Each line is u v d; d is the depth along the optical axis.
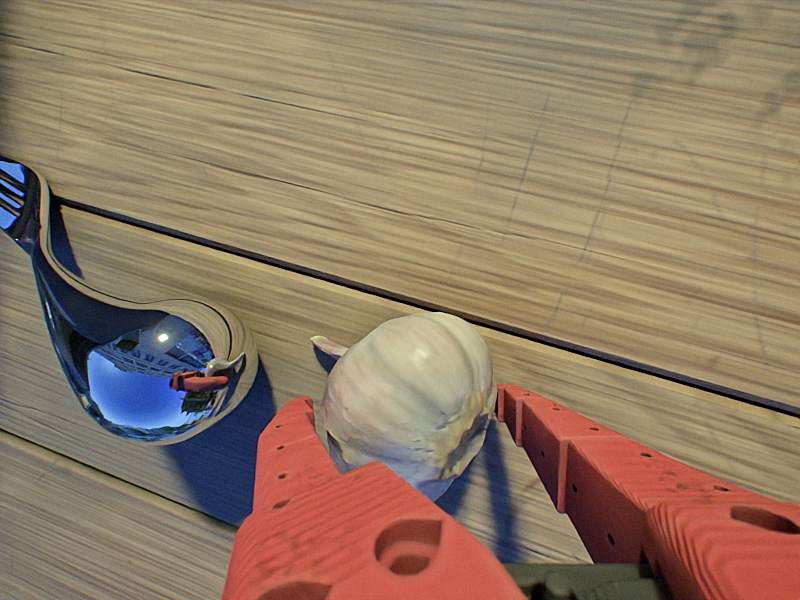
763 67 0.085
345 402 0.066
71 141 0.125
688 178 0.092
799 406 0.094
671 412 0.100
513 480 0.112
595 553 0.052
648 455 0.054
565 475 0.061
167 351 0.081
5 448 0.153
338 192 0.110
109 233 0.128
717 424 0.098
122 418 0.078
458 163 0.102
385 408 0.063
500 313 0.105
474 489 0.115
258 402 0.126
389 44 0.101
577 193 0.097
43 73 0.124
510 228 0.102
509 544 0.115
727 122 0.088
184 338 0.084
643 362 0.100
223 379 0.090
